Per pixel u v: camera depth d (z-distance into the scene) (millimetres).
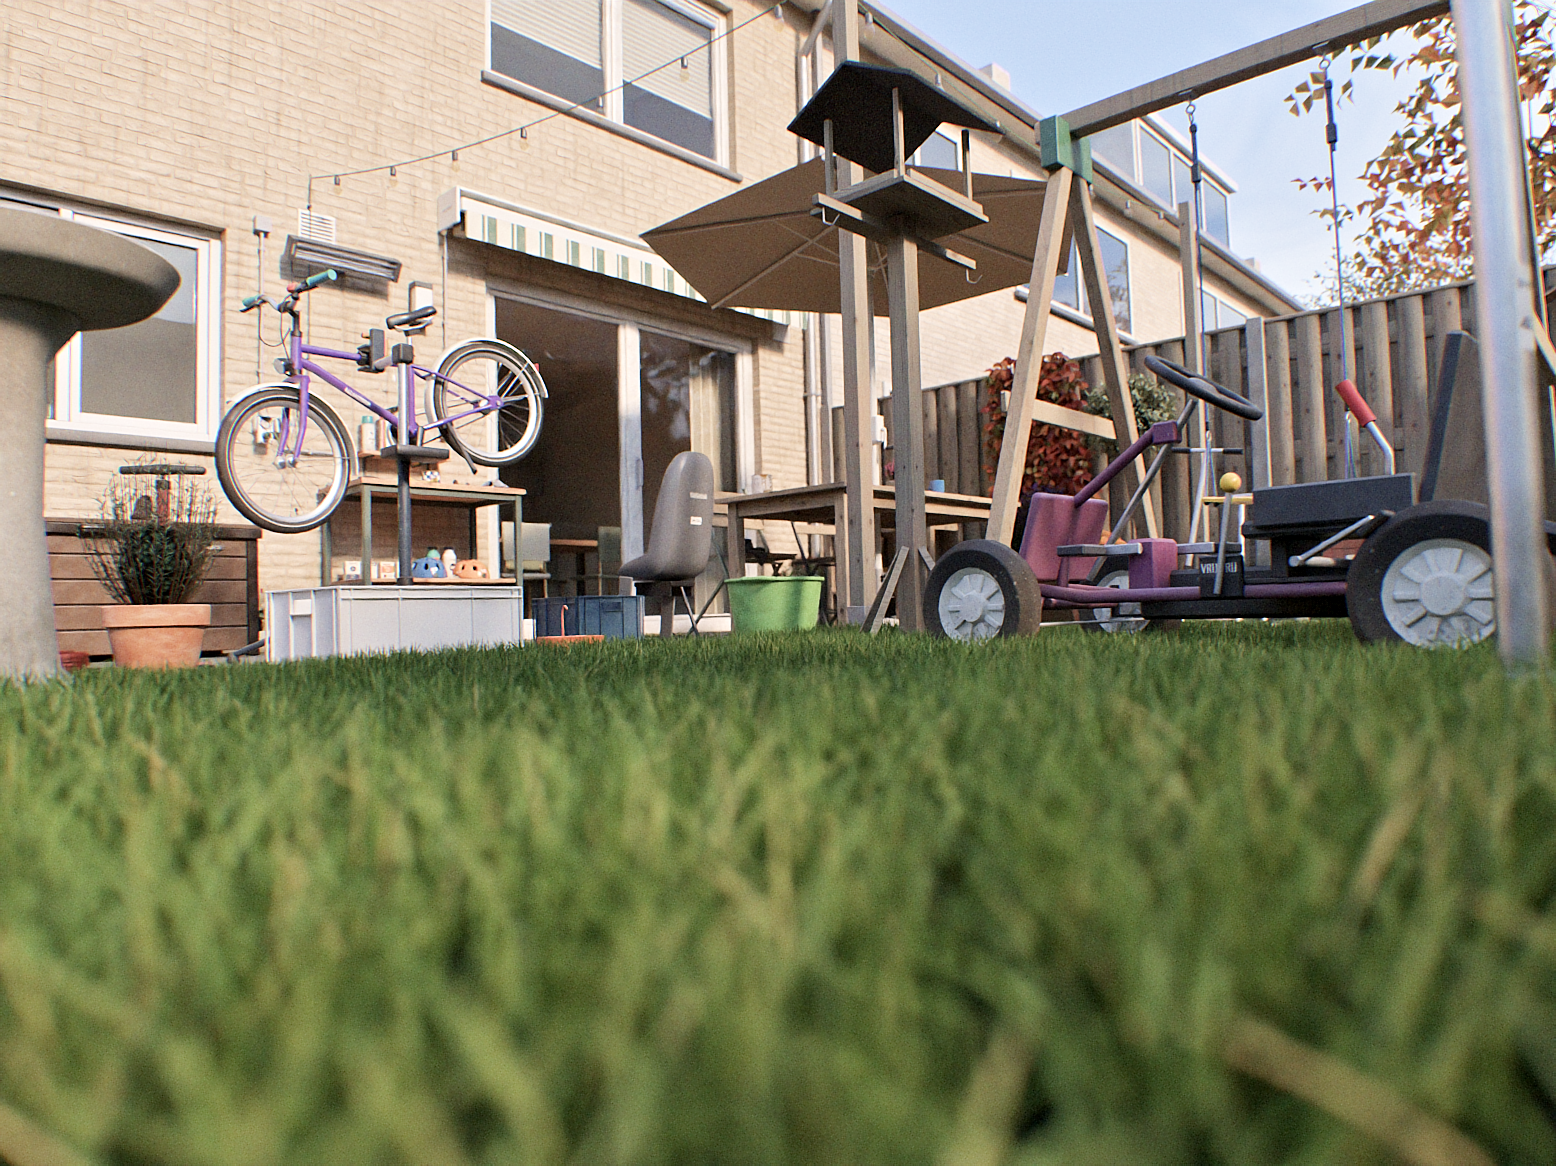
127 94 4655
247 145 5068
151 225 4802
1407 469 5414
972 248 5861
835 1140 154
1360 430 5606
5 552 1289
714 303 6416
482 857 402
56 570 3882
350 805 395
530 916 247
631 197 6954
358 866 380
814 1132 189
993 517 3520
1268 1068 235
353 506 5440
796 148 8261
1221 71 3554
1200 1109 202
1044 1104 271
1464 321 5229
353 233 5483
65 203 4527
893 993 189
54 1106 137
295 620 2307
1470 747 406
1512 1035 199
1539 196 6014
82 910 265
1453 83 7043
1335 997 308
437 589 2378
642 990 239
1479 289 908
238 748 595
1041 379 6855
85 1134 180
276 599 2365
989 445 7194
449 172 5926
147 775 524
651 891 290
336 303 5401
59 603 3887
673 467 4290
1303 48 3360
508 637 2539
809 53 8232
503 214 5897
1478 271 907
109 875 267
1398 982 206
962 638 1821
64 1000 148
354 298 5475
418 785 456
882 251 6042
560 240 6193
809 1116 192
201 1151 128
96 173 4555
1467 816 290
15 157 4311
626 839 313
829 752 540
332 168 5400
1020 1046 289
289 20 5238
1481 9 893
